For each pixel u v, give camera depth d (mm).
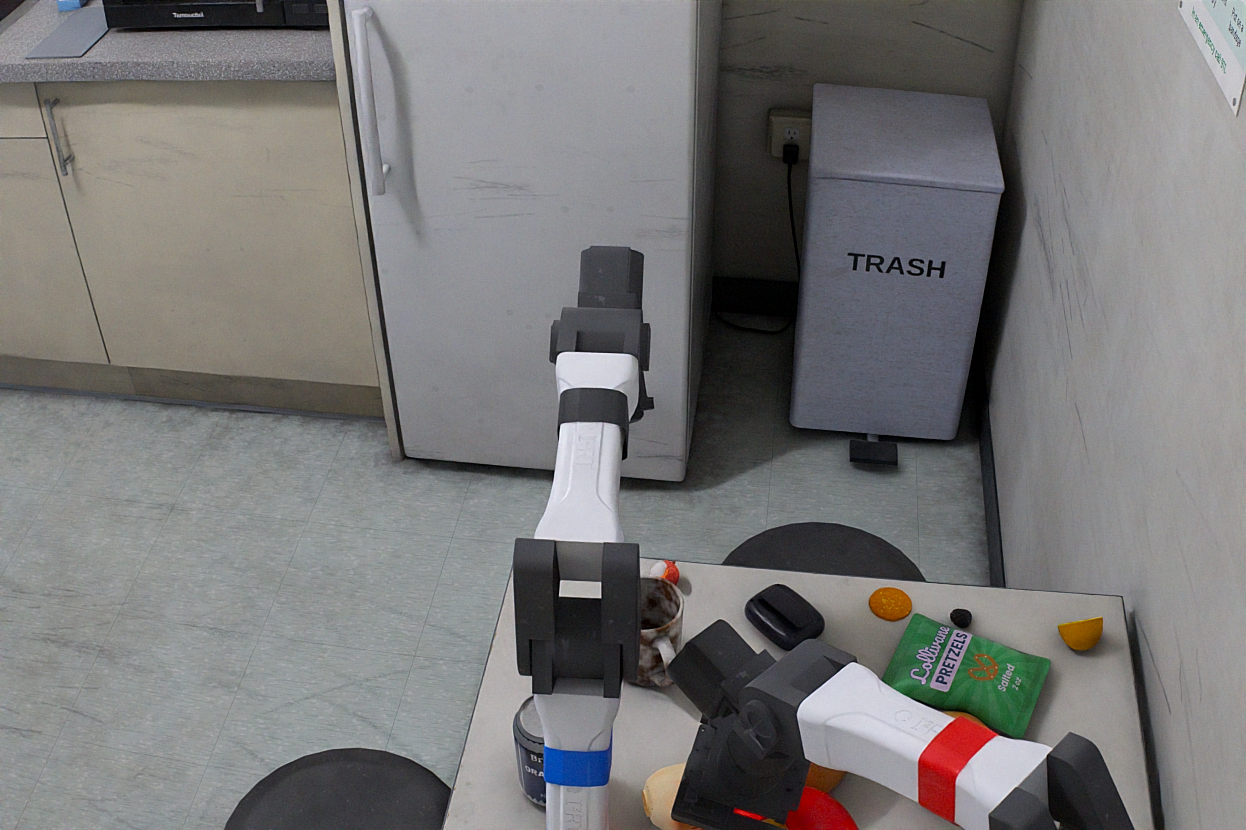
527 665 989
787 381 2978
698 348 2760
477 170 2258
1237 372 1209
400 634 2419
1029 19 2489
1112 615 1473
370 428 2861
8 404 2930
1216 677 1184
